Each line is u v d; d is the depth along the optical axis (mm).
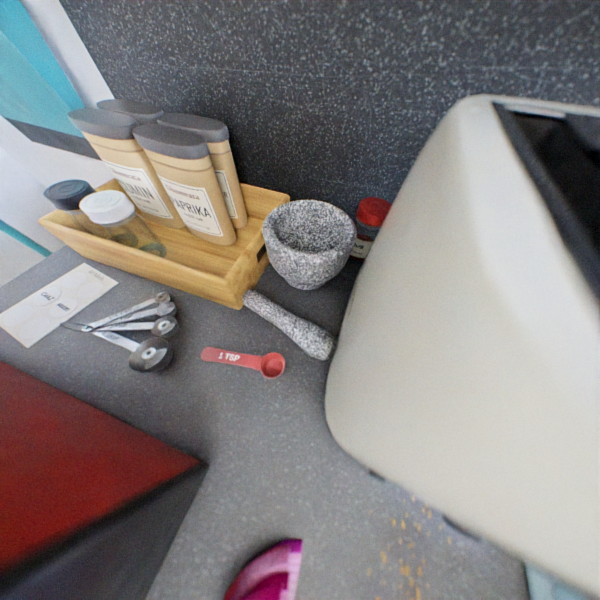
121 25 227
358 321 133
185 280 228
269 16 183
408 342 63
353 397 105
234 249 302
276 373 210
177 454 162
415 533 154
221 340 230
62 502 79
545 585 140
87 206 207
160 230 318
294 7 174
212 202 241
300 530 152
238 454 175
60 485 86
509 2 140
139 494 102
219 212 254
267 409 194
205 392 200
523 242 52
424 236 76
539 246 51
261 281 279
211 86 242
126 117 222
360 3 161
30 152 493
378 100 201
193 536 149
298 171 287
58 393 182
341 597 137
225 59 218
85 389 197
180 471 139
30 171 565
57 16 248
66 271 274
